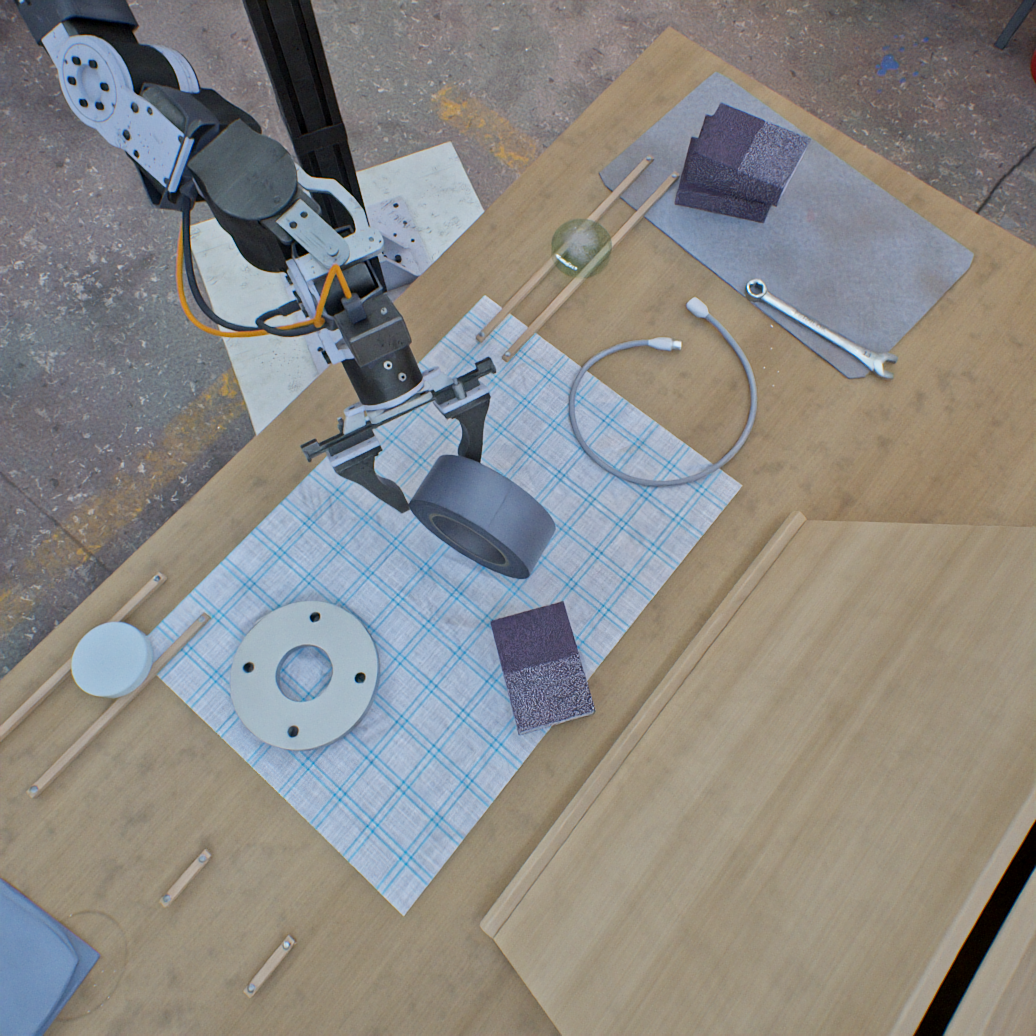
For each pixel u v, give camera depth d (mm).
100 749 746
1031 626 532
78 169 1939
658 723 729
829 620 669
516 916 679
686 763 666
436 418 850
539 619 755
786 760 593
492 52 2056
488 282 905
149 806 730
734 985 496
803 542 774
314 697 758
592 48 2060
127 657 750
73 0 625
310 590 791
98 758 744
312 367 1241
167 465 1701
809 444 842
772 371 869
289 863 715
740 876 549
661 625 781
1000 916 703
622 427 846
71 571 1628
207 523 815
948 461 836
